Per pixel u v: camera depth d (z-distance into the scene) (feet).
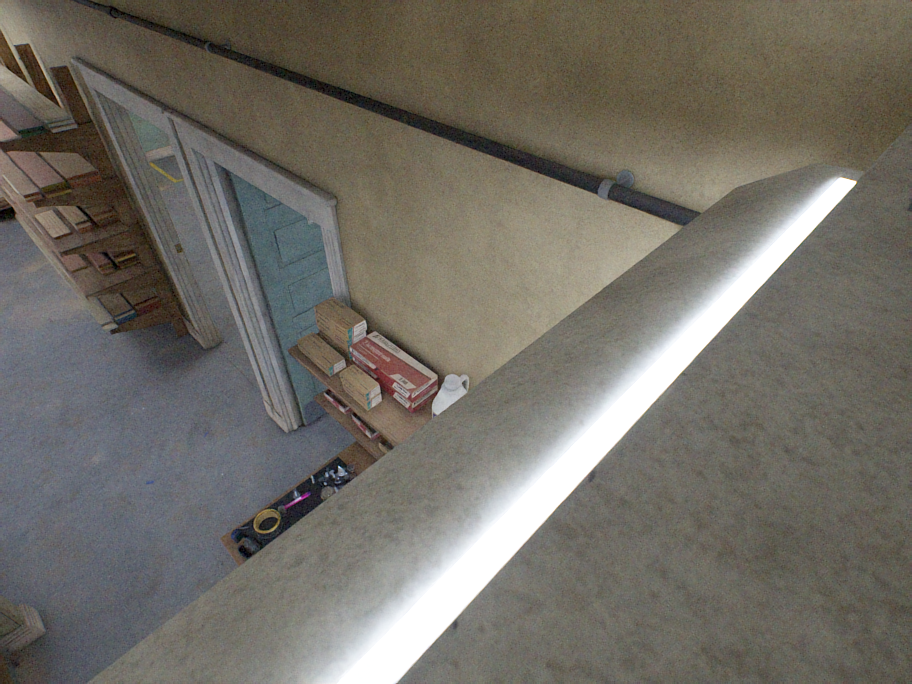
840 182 1.483
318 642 0.591
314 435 11.997
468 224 4.094
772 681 0.412
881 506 0.528
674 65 2.483
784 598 0.460
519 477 0.753
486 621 0.451
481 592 0.473
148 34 6.789
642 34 2.518
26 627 8.522
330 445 11.782
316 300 10.519
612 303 1.215
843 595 0.461
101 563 9.722
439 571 0.648
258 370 11.209
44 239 13.934
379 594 0.630
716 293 1.095
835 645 0.431
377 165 4.580
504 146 3.200
